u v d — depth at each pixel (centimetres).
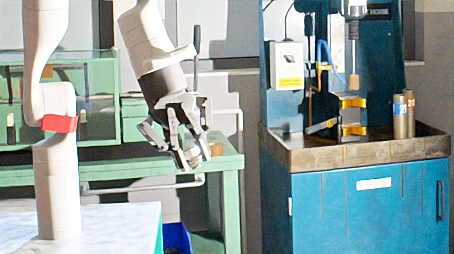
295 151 245.7
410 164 261.9
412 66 324.8
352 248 254.5
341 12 272.8
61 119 143.0
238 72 296.2
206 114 118.7
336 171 251.7
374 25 311.5
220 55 306.2
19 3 276.4
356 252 255.0
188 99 117.5
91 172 222.0
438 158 266.8
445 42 330.5
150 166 228.7
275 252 272.5
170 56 110.8
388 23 313.9
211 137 275.7
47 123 141.7
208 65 301.9
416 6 334.1
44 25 136.4
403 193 261.2
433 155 264.6
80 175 220.7
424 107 327.4
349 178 253.5
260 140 290.3
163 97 113.2
